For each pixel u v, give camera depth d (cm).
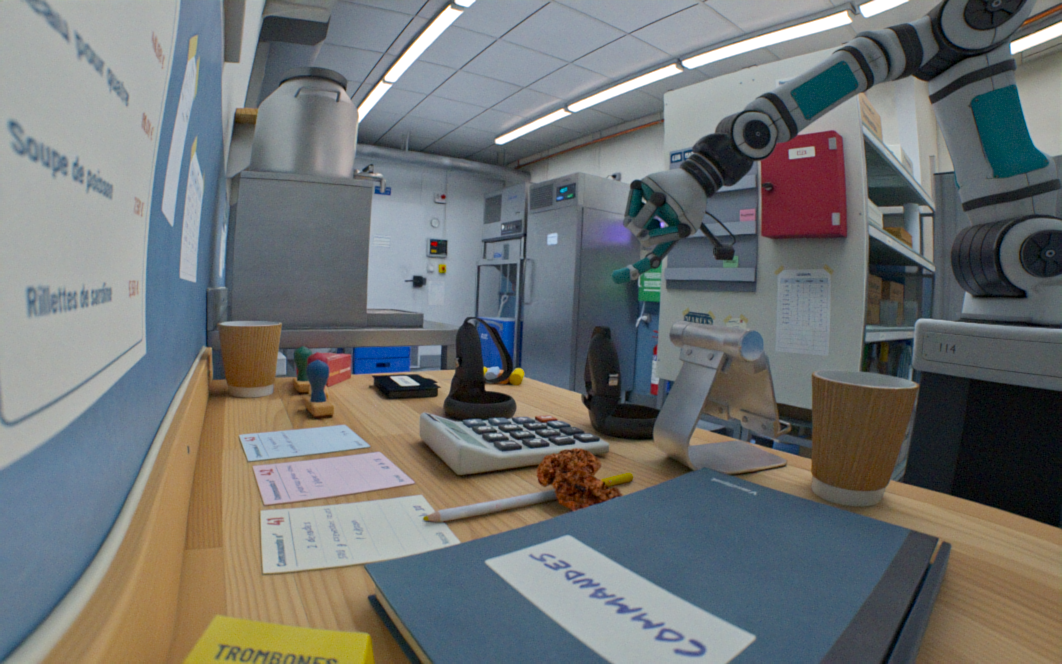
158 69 20.9
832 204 134.3
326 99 96.0
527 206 456.8
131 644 12.1
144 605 13.6
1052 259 47.2
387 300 544.8
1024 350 45.3
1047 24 193.6
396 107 412.6
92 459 14.3
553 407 71.6
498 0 236.7
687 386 47.1
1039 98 218.1
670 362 204.1
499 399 68.9
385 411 64.1
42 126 10.7
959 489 64.3
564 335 394.7
